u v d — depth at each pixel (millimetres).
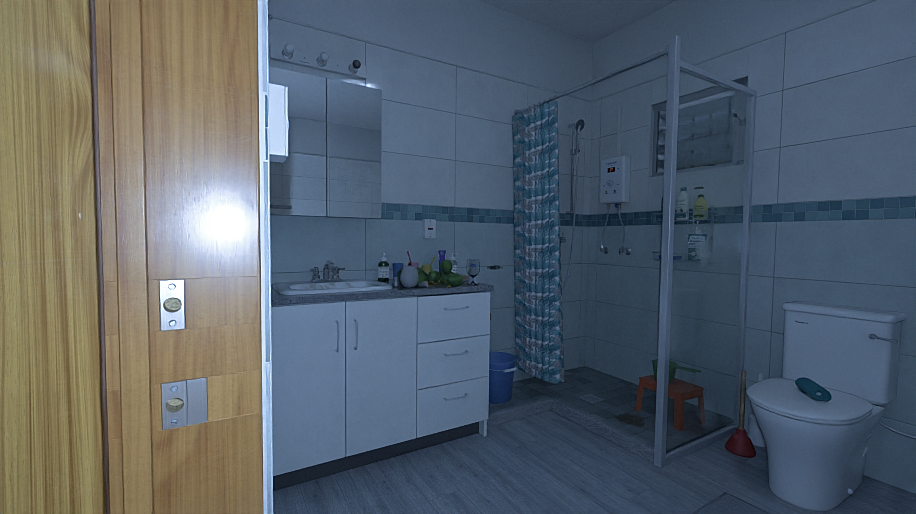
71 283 517
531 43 2946
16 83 484
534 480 1838
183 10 484
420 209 2526
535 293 2719
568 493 1746
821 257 2031
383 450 1990
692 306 2589
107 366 464
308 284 2023
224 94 510
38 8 491
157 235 482
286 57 2063
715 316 2470
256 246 536
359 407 1847
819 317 1888
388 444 1929
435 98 2543
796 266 2119
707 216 2450
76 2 508
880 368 1717
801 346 1949
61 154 507
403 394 1957
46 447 512
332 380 1778
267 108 592
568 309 3233
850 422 1537
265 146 593
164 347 490
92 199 524
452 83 2600
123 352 461
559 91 3108
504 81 2809
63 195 510
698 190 2547
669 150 1889
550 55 3045
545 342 2640
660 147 2845
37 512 511
